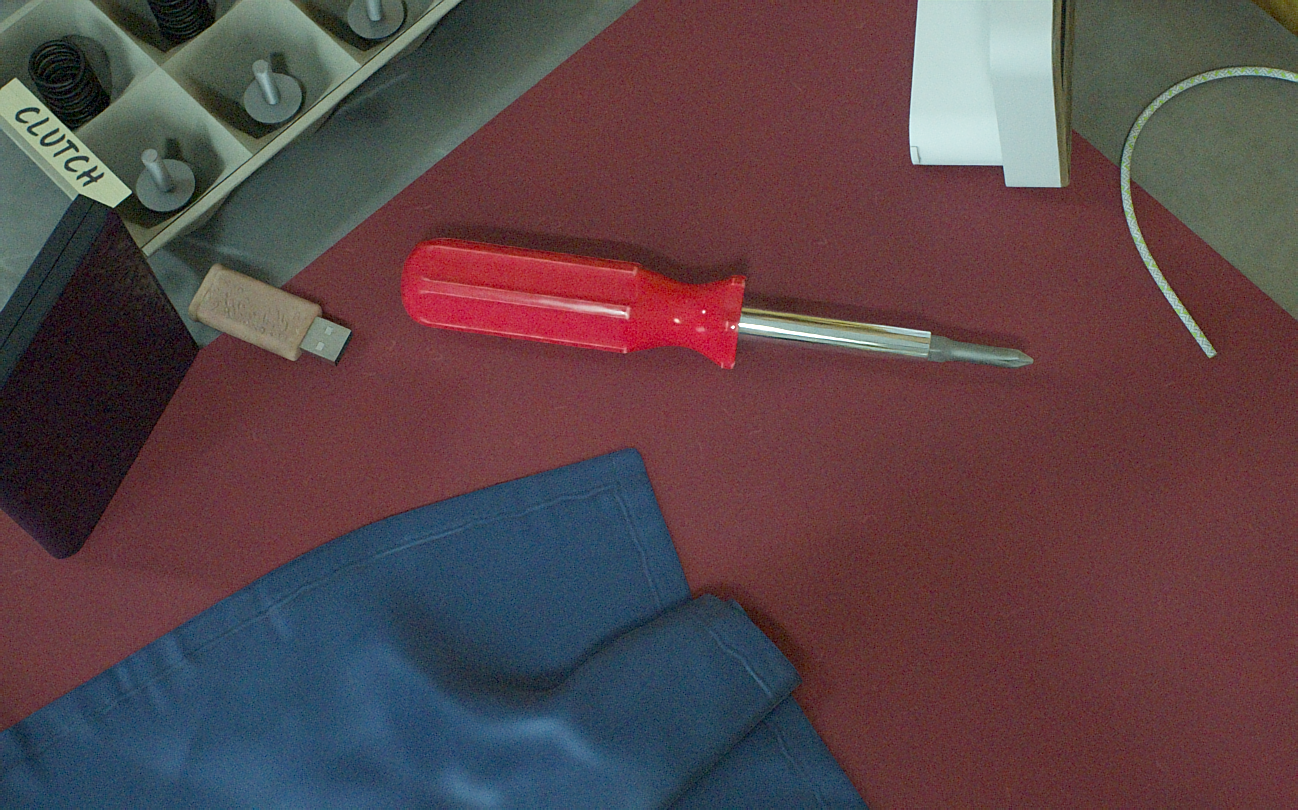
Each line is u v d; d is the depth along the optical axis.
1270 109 0.621
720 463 0.569
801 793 0.531
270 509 0.563
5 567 0.556
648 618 0.550
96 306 0.501
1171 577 0.556
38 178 0.609
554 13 0.633
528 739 0.520
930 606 0.553
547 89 0.618
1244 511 0.564
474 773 0.525
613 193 0.603
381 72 0.624
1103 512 0.564
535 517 0.561
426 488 0.565
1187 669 0.546
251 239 0.601
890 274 0.593
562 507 0.562
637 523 0.560
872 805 0.531
